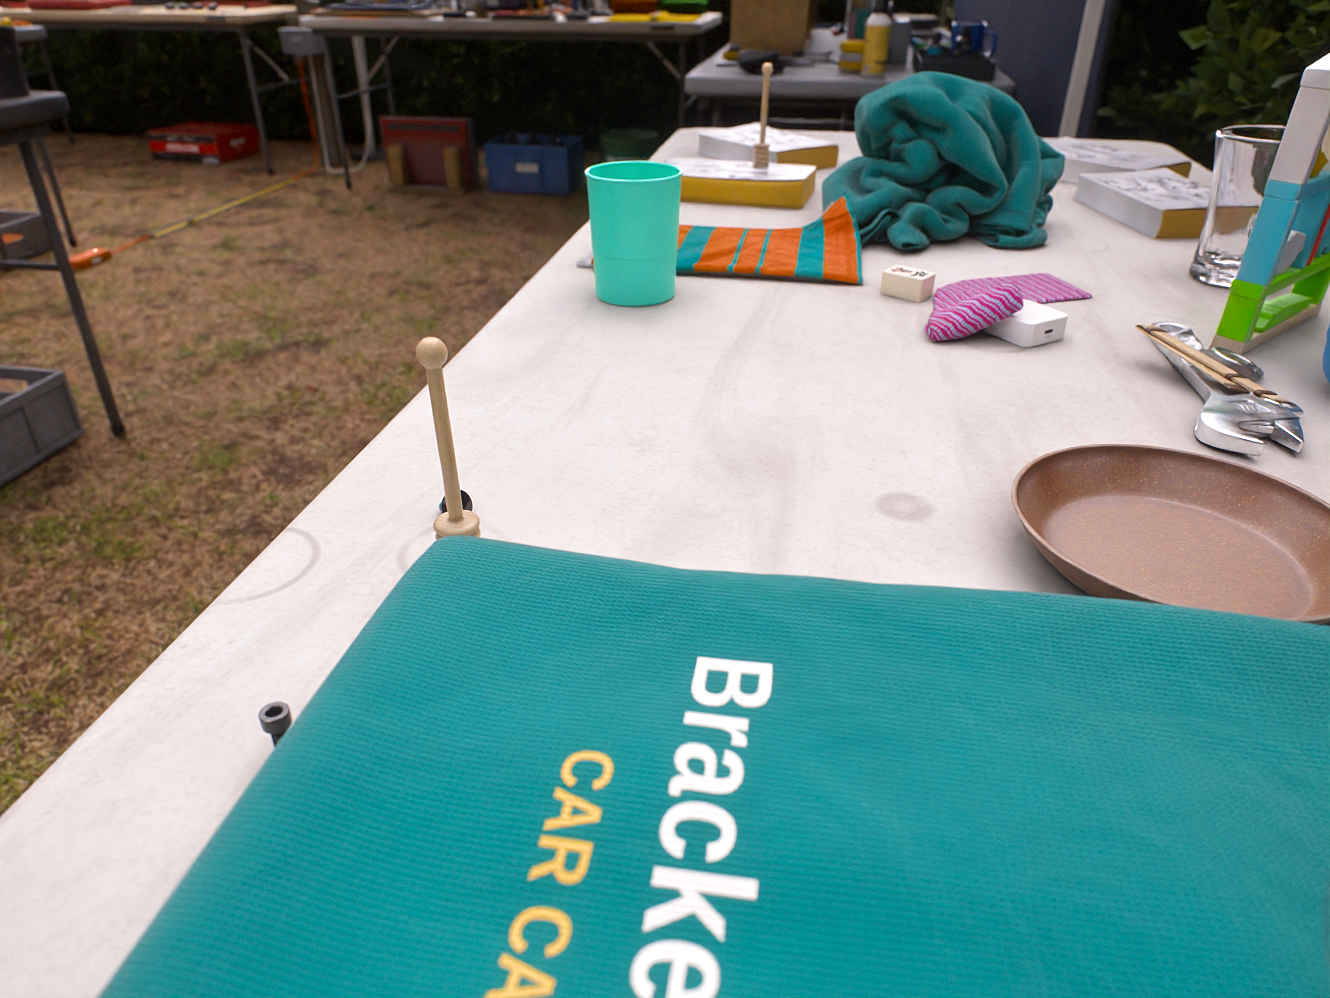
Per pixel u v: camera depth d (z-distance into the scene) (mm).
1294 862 218
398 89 5339
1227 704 265
